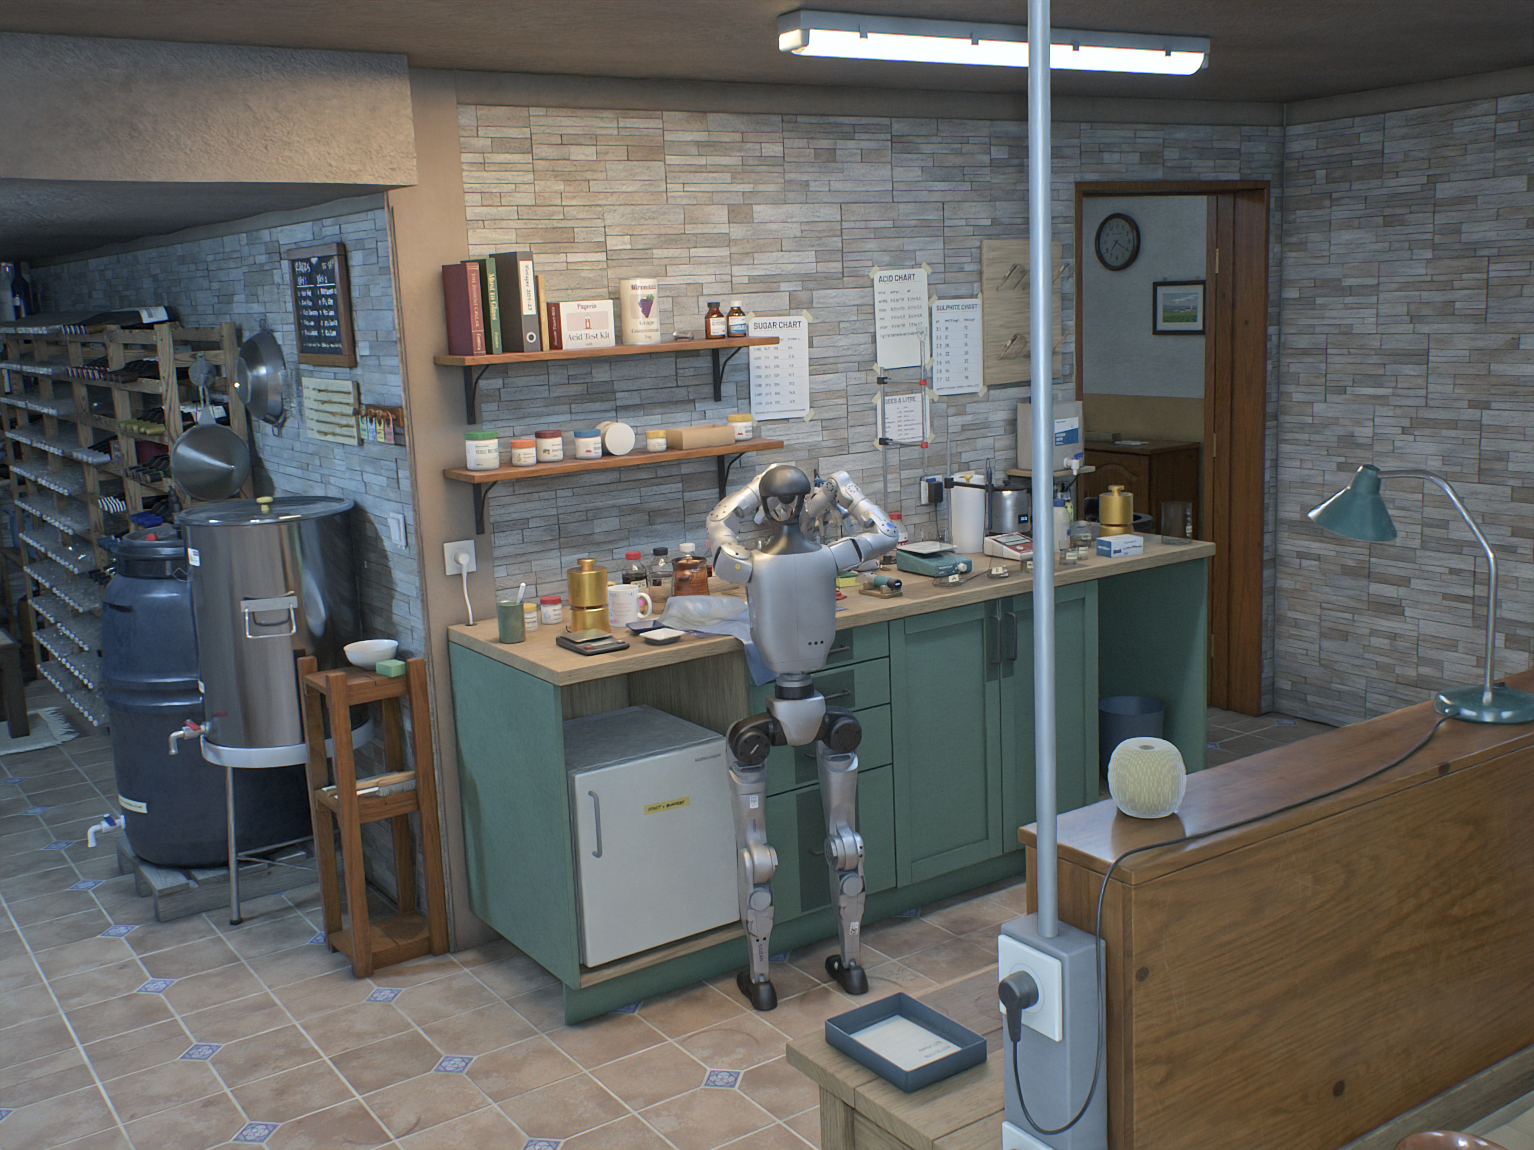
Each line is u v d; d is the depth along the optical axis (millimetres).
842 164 4551
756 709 3819
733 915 3907
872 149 4606
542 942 3768
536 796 3677
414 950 4129
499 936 4225
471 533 4026
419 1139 3248
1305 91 5255
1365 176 5397
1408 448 5400
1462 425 5223
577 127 4057
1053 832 1526
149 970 4141
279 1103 3422
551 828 3630
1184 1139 1590
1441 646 5403
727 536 3644
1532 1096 1864
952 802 4250
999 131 4877
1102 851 1547
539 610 4170
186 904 4488
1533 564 5087
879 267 4675
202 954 4225
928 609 4084
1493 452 5148
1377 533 2043
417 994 3918
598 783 3632
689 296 4315
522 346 3856
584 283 4125
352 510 4359
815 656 3628
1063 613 4402
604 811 3652
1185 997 1563
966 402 4944
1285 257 5709
